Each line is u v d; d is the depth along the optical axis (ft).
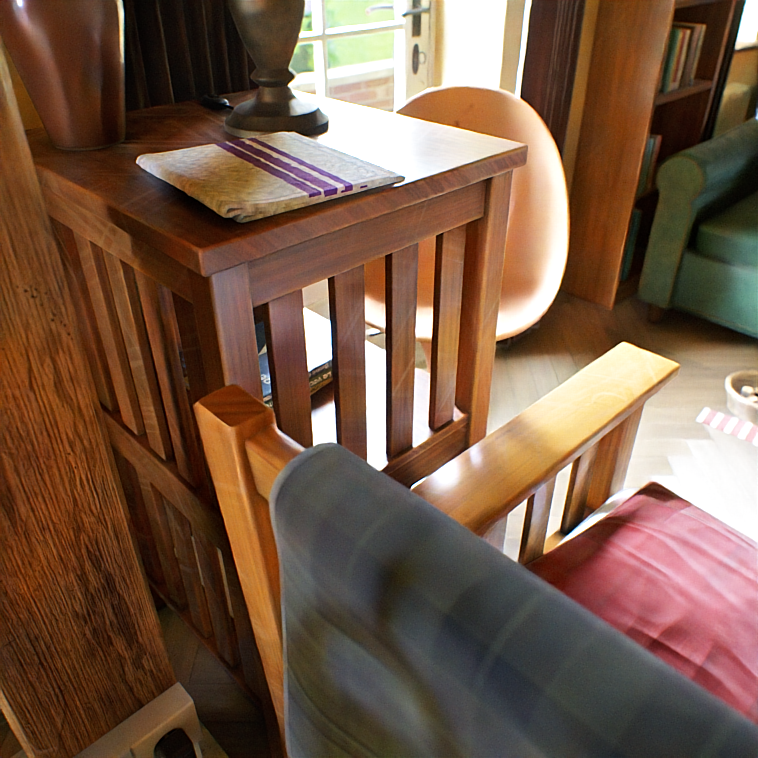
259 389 2.486
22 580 2.105
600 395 3.571
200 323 2.323
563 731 1.163
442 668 1.336
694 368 7.529
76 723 2.501
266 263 2.321
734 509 5.729
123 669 2.567
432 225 2.851
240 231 2.158
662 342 7.997
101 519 2.221
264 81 3.068
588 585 2.916
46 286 1.786
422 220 2.794
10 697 2.248
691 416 6.804
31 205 1.682
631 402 3.524
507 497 2.945
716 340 8.025
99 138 2.929
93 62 2.737
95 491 2.161
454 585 1.353
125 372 3.325
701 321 8.405
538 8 5.973
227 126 3.156
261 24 2.897
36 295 1.779
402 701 1.541
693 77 7.868
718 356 7.731
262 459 1.792
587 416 3.421
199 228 2.181
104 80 2.809
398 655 1.449
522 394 7.136
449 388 3.488
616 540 3.131
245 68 4.115
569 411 3.457
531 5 5.999
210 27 3.959
